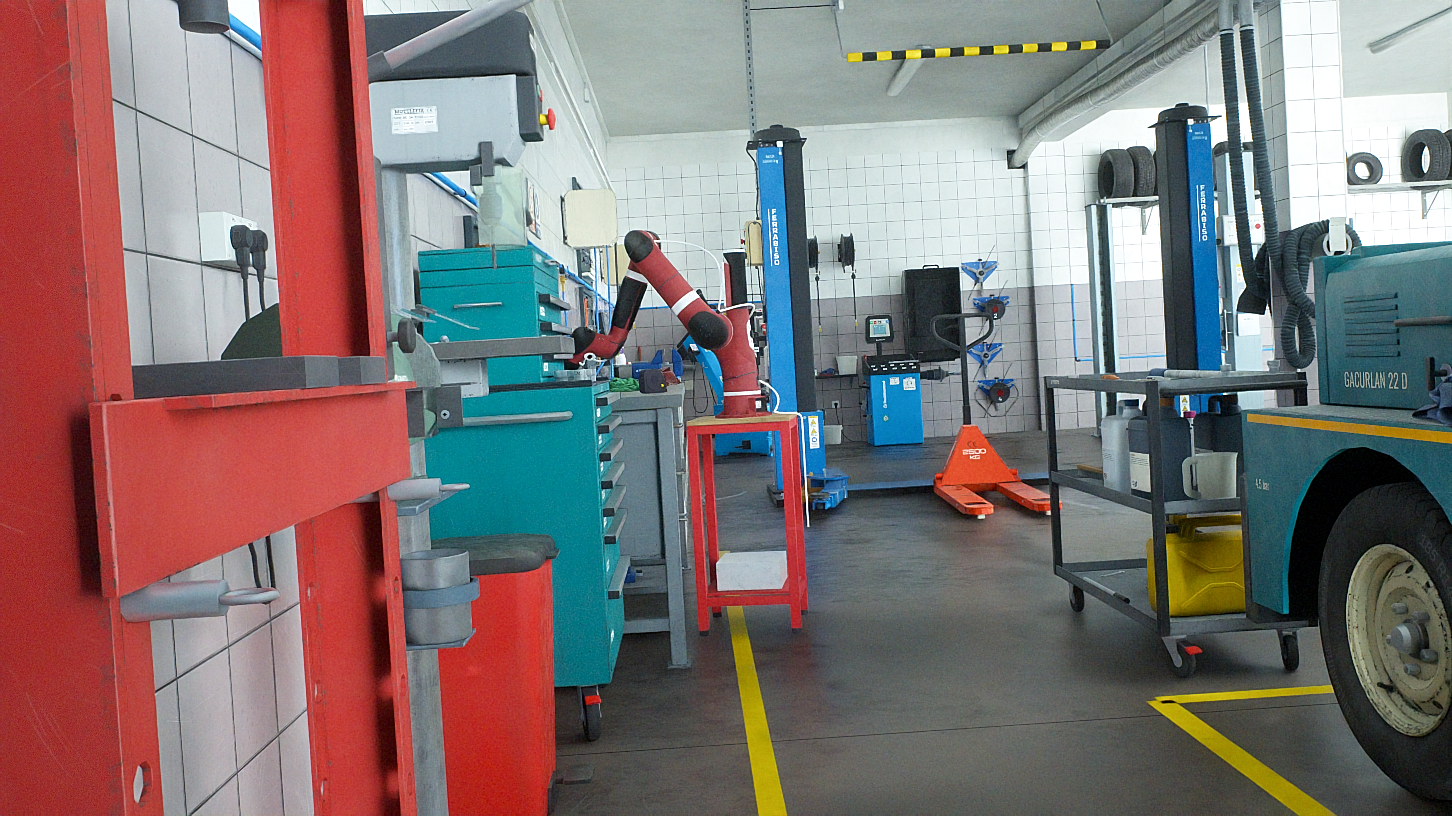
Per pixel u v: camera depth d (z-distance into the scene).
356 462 1.211
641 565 5.077
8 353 0.716
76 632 0.721
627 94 11.520
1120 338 13.869
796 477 4.741
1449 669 2.467
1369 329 2.911
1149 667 3.720
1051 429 4.557
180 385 0.946
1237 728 3.103
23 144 0.713
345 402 1.185
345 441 1.177
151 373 0.945
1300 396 3.544
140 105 1.773
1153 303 13.870
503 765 2.673
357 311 1.408
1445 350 2.634
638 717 3.510
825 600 5.016
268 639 2.163
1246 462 3.140
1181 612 3.758
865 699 3.557
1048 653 3.957
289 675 2.260
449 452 3.243
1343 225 7.558
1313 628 4.079
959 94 12.419
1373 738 2.677
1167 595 3.547
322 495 1.095
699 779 2.960
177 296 1.862
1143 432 3.799
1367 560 2.697
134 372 0.945
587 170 10.489
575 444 3.252
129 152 1.728
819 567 5.798
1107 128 13.792
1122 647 3.977
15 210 0.714
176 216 1.876
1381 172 13.732
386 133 2.225
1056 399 13.757
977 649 4.063
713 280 13.719
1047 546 6.011
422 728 2.284
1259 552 3.098
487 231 4.683
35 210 0.714
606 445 3.586
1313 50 7.812
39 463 0.718
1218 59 11.514
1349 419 2.636
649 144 13.648
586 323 8.999
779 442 8.561
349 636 1.418
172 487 0.782
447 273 3.261
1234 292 9.257
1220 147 13.428
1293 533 3.152
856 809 2.707
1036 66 11.357
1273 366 3.598
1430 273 2.677
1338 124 7.829
